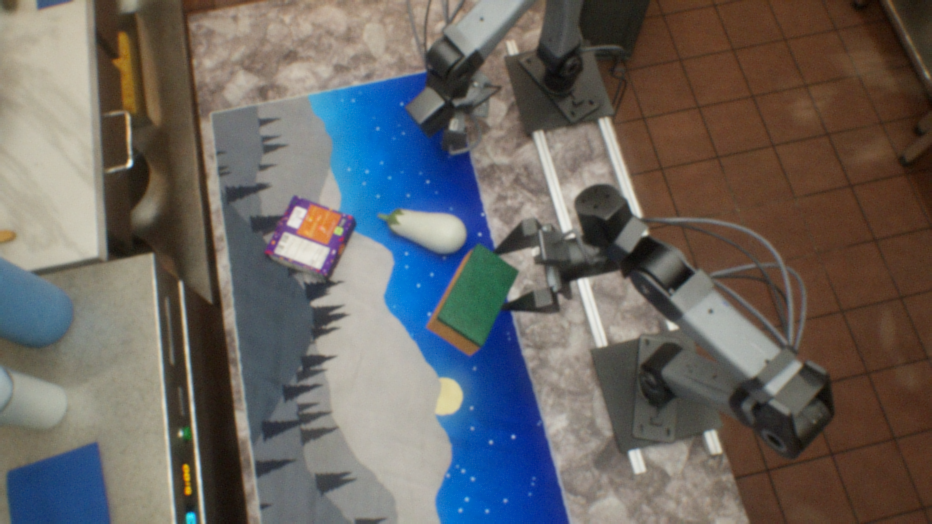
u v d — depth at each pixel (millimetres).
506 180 1402
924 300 2173
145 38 2244
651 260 902
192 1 2538
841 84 2433
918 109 2402
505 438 1234
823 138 2362
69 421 1155
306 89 1471
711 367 1025
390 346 1288
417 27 1524
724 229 2249
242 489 1481
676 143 2353
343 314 1307
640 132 2366
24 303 1083
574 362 1280
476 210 1379
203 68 1487
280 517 1188
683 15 2528
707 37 2496
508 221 1373
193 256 1997
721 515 1193
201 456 1289
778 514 1962
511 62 1464
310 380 1266
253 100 1461
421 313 1309
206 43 1508
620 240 907
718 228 2250
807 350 2118
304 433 1235
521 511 1193
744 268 909
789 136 2364
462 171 1408
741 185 2302
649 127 2372
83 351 1194
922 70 2275
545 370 1275
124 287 1233
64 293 1215
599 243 931
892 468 2004
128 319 1214
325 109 1454
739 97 2414
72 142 1329
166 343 1226
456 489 1205
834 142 2357
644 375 1113
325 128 1439
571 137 1436
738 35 2499
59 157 1318
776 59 2466
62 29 1415
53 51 1397
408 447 1228
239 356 1280
